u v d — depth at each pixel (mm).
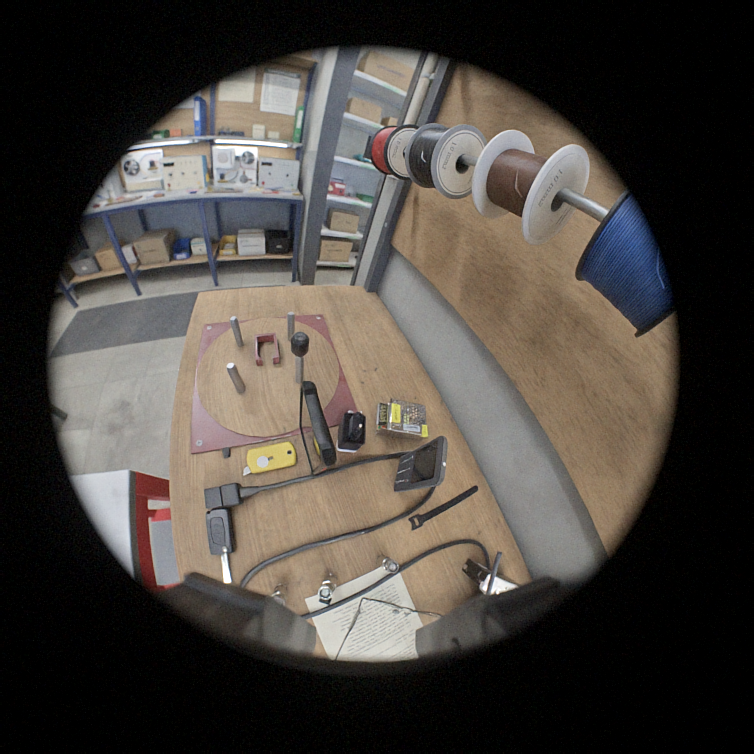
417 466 230
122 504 139
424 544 226
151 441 761
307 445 240
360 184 1810
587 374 157
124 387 848
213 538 160
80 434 585
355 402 347
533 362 217
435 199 308
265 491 224
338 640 127
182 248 1504
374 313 522
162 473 700
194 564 141
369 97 1090
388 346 457
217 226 1590
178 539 151
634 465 106
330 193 1599
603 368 141
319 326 434
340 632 134
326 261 2141
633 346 112
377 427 323
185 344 316
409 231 392
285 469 250
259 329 366
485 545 234
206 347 324
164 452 761
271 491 227
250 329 363
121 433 708
